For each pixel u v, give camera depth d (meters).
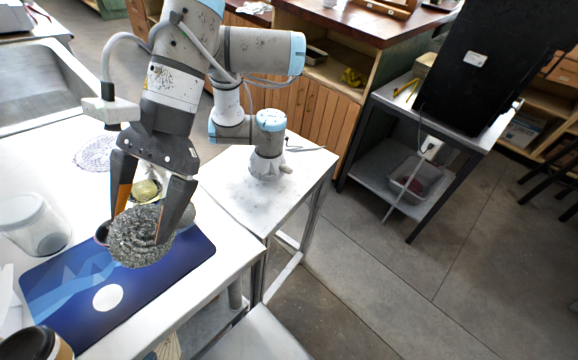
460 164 2.370
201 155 2.106
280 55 0.389
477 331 1.411
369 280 1.542
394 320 1.404
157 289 0.534
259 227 0.755
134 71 2.893
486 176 2.293
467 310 1.481
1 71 1.158
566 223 2.012
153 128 0.305
